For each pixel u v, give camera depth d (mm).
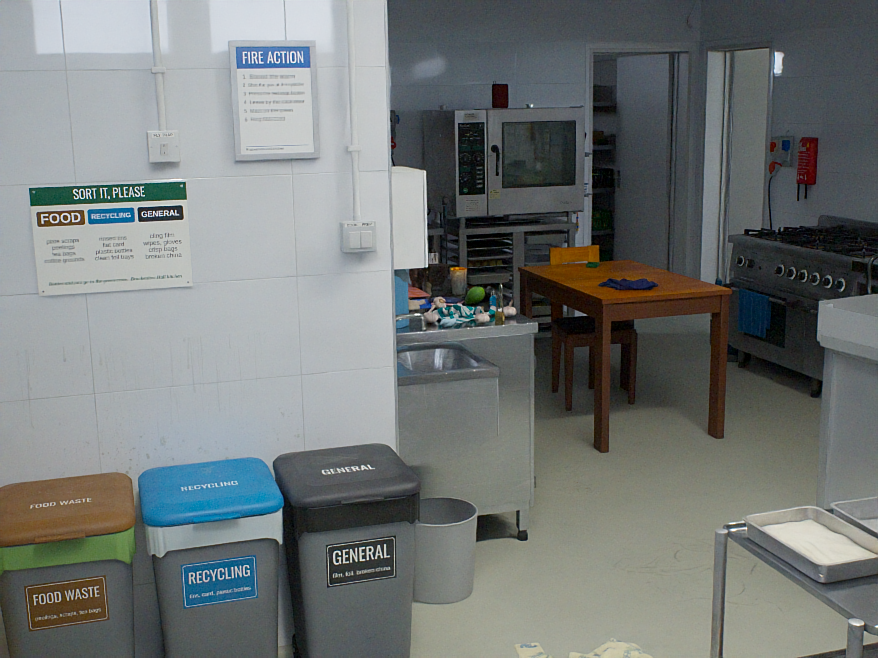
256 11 3060
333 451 3277
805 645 3448
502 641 3512
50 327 3064
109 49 2967
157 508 2859
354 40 3155
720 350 5423
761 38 7597
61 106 2959
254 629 2987
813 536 2109
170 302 3147
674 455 5287
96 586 2825
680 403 6173
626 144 9280
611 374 6845
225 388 3244
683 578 3943
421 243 3386
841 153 6882
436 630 3594
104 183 3031
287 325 3261
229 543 2904
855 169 6767
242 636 2982
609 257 9986
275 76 3097
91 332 3099
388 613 3098
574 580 3944
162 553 2851
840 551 2042
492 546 4257
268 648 3017
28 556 2747
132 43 2981
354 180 3210
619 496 4761
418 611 3729
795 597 3777
